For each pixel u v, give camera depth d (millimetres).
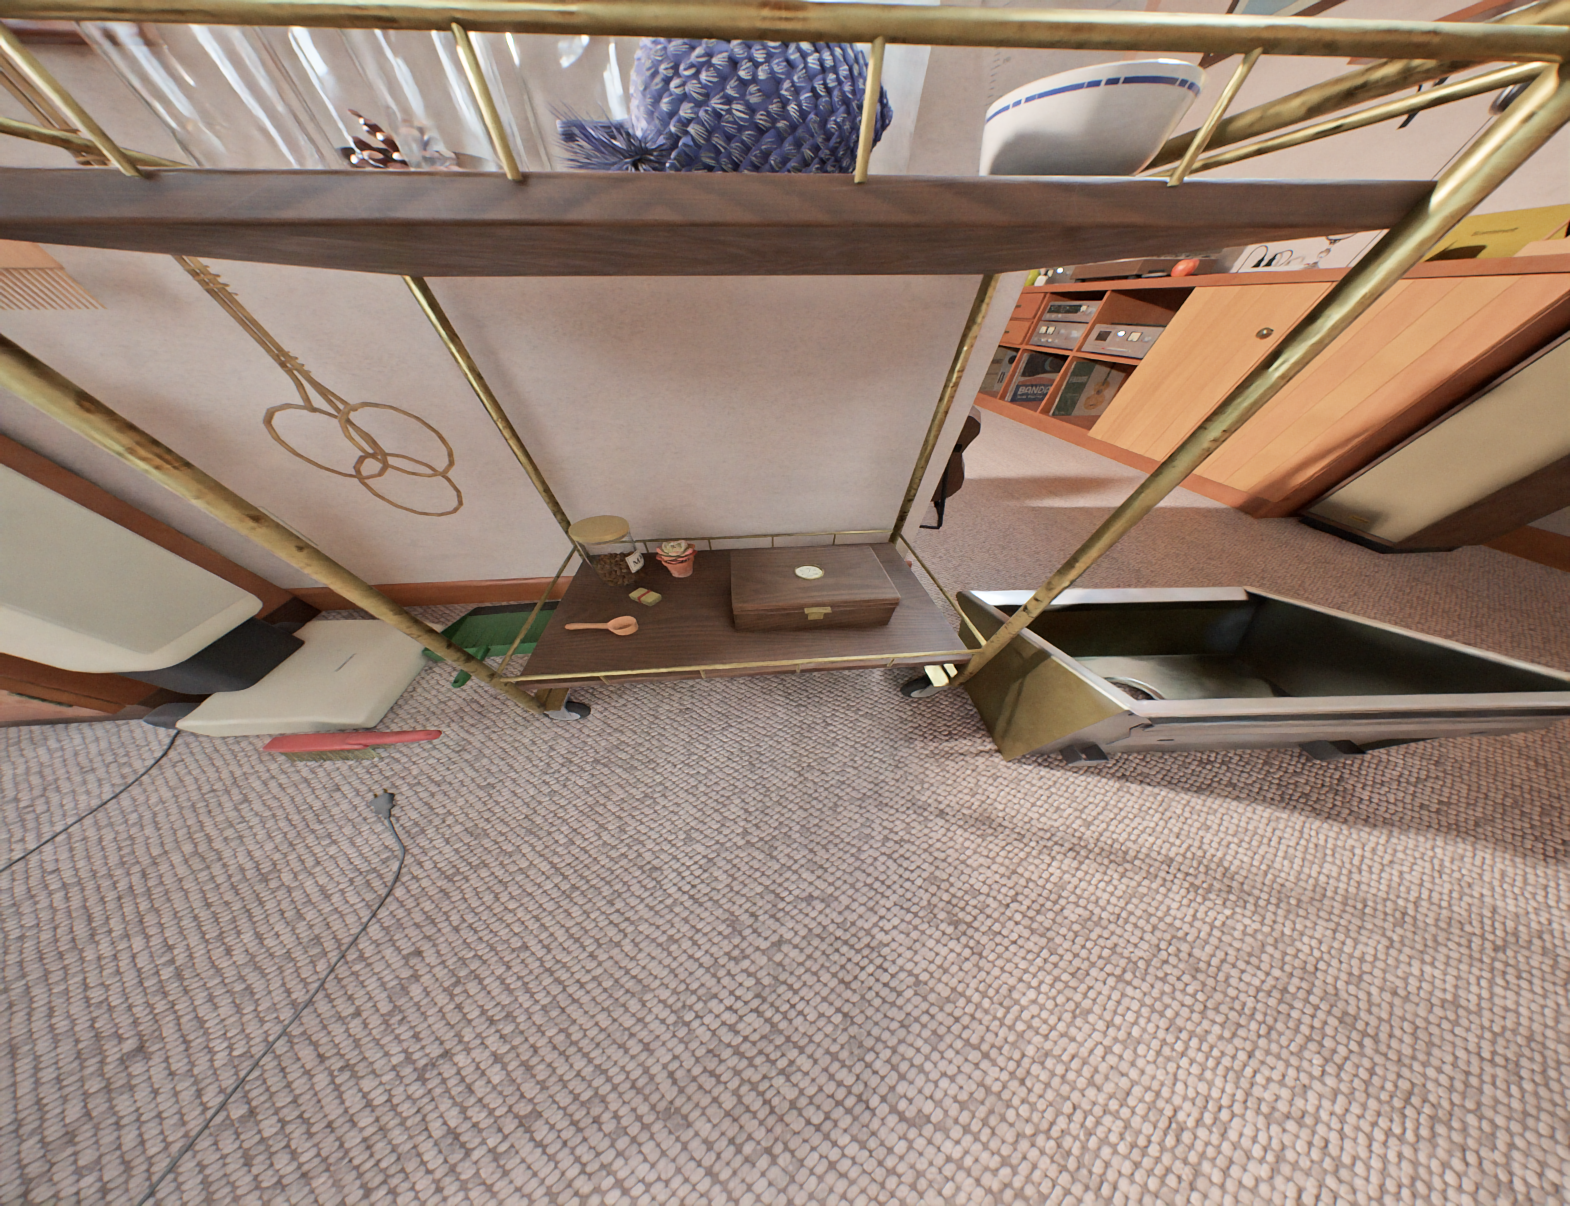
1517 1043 383
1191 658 778
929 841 530
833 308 509
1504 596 957
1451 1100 356
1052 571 1059
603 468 685
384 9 116
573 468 680
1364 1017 397
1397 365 989
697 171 204
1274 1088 362
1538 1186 321
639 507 763
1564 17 160
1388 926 455
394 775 609
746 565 637
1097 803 568
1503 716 432
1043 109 190
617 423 618
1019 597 735
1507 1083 363
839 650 586
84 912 473
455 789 591
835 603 566
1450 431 981
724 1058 378
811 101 181
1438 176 1181
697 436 647
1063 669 492
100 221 151
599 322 504
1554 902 472
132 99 341
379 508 721
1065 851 519
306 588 886
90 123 130
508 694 527
